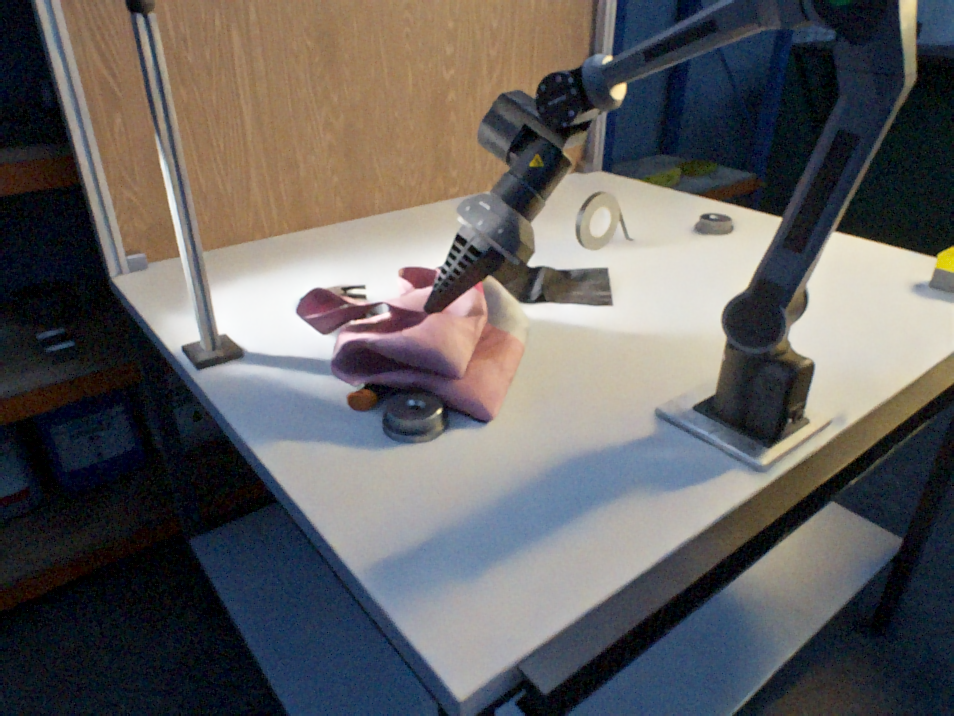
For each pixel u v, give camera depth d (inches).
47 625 57.72
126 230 44.22
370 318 36.47
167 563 63.87
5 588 53.57
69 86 38.70
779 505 24.92
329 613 47.74
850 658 54.99
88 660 54.75
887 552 52.90
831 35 137.28
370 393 29.91
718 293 41.52
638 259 46.57
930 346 35.52
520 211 29.94
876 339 36.21
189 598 60.25
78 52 39.10
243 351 34.36
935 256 117.83
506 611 20.57
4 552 56.18
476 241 30.59
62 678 53.34
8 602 54.16
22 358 52.45
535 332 36.89
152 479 64.41
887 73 20.88
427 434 28.03
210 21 42.66
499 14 55.36
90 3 38.59
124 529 58.55
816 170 23.22
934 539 66.72
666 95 111.40
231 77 44.65
